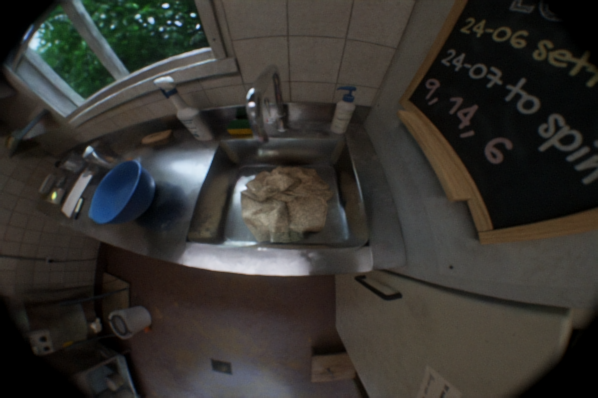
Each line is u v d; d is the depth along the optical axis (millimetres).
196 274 907
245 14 152
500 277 77
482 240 112
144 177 277
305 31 205
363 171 390
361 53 253
